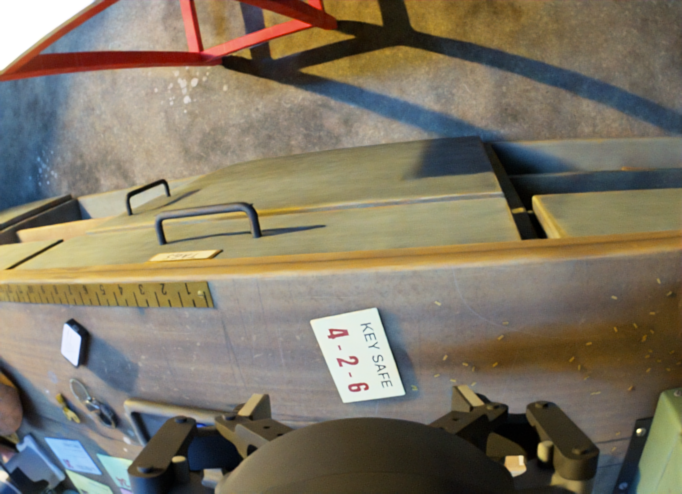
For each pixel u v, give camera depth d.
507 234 0.361
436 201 0.516
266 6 0.712
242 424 0.144
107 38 1.252
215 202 0.672
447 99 1.127
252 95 1.226
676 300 0.271
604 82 1.017
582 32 0.987
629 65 0.983
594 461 0.105
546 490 0.107
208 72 1.228
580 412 0.315
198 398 0.390
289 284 0.329
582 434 0.123
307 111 1.212
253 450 0.142
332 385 0.351
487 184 0.537
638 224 0.335
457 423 0.138
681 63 0.936
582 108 1.054
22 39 0.442
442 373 0.327
